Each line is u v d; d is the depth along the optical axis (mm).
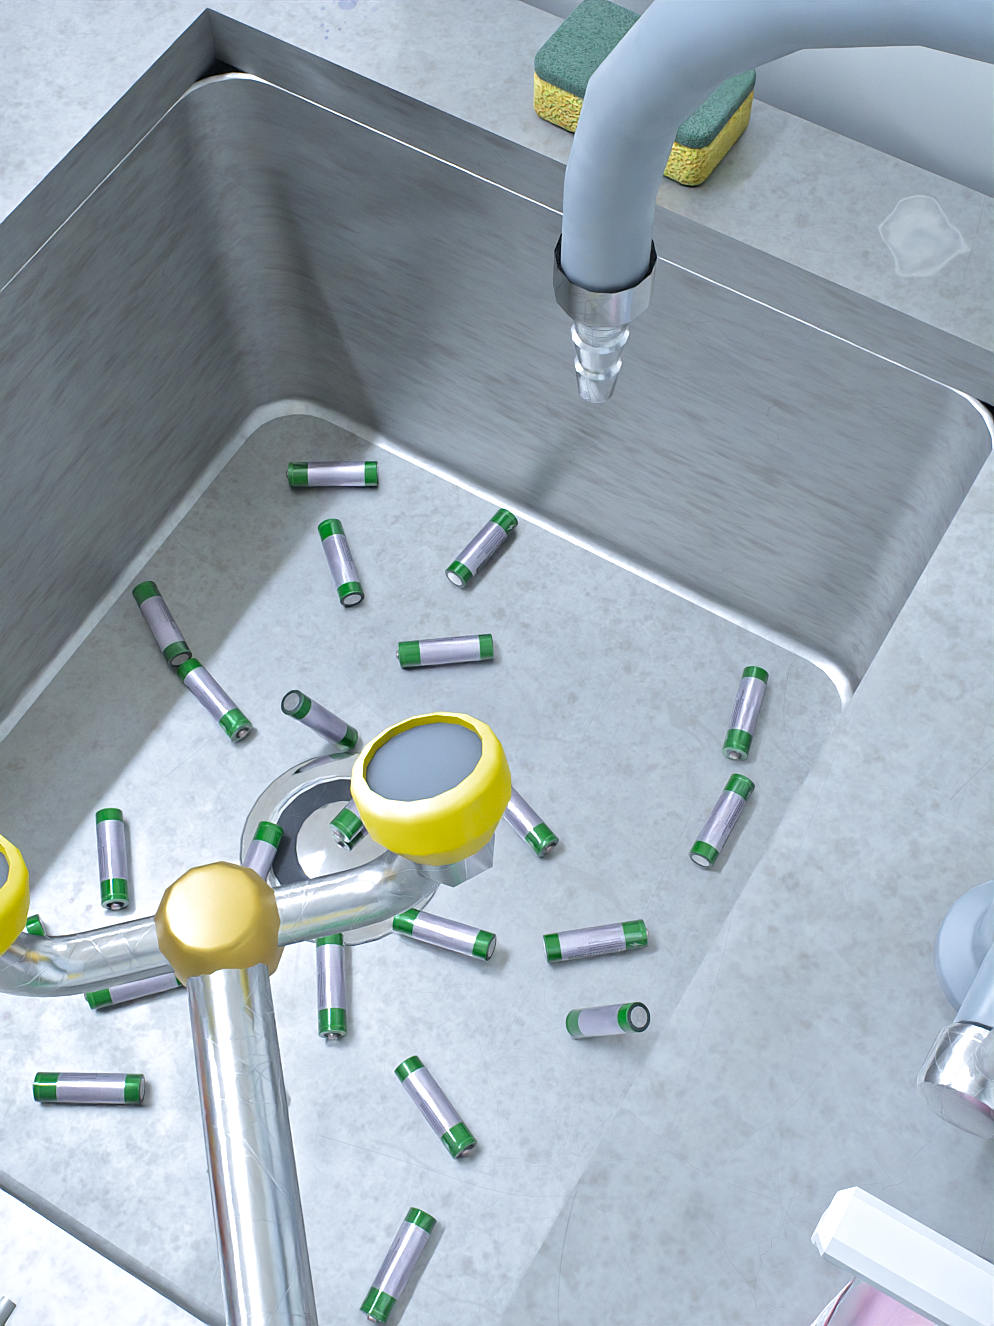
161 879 882
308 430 1010
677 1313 541
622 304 417
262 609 954
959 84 739
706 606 954
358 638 946
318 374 993
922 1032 582
